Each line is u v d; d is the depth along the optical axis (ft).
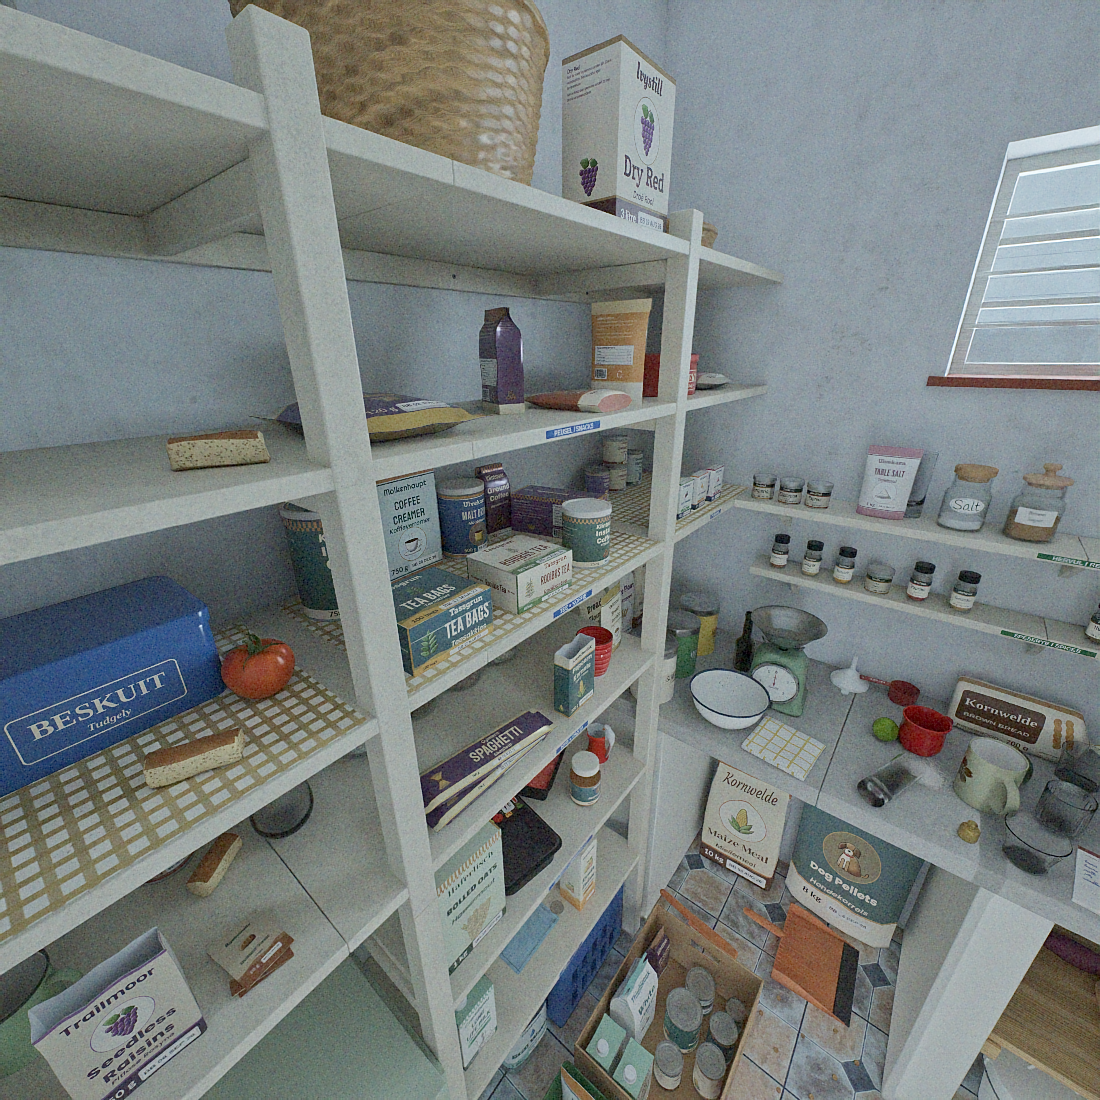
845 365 4.257
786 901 5.780
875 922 5.169
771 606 4.622
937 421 3.985
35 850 1.433
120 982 1.564
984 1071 4.173
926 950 4.166
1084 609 3.775
